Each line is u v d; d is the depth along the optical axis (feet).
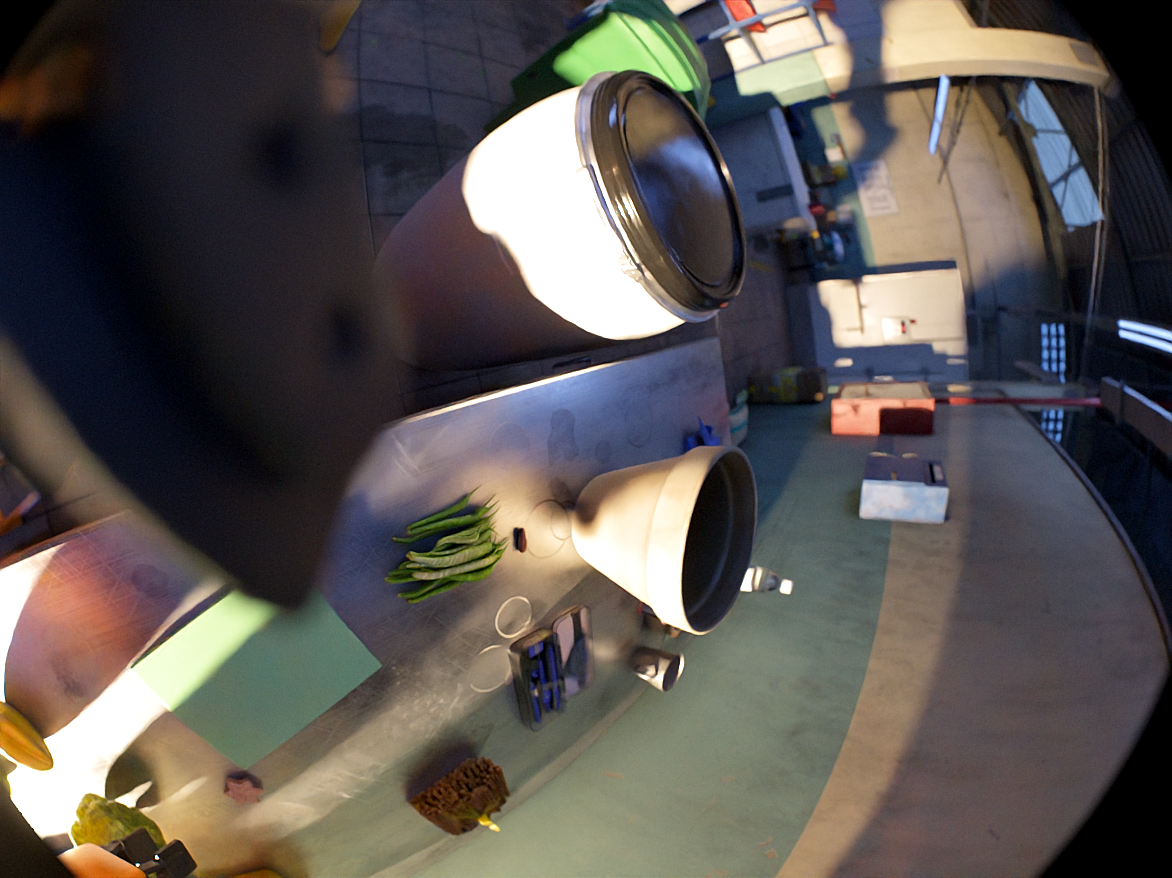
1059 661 0.811
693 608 1.655
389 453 1.282
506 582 1.625
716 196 2.001
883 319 11.497
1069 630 0.915
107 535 0.604
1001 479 3.196
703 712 2.182
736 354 9.922
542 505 1.764
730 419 6.939
